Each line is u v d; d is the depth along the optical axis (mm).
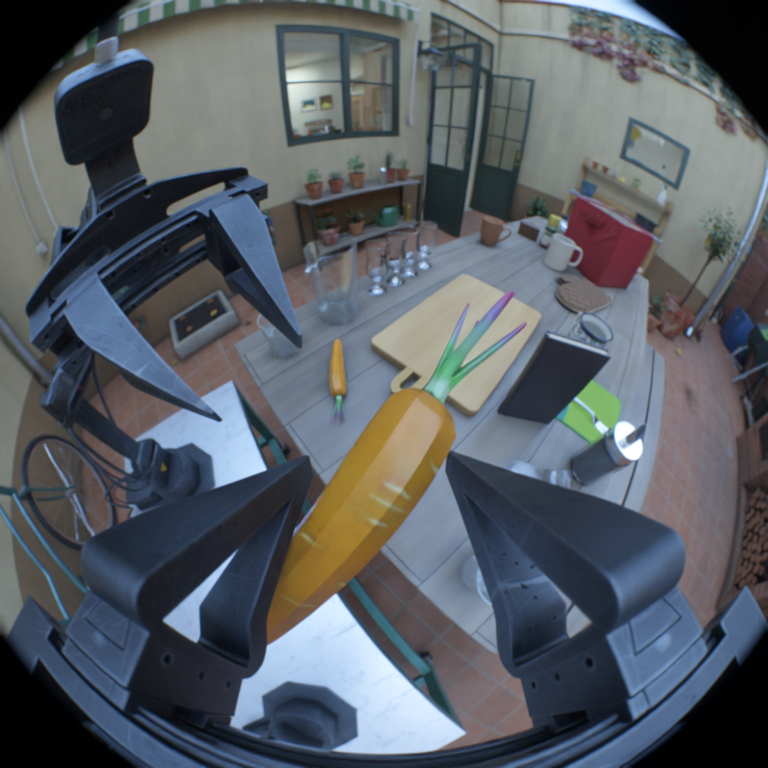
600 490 350
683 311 1570
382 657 331
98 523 813
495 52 1284
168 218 86
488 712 429
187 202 1210
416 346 524
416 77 1370
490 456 406
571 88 1162
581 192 1946
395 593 820
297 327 96
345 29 731
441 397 90
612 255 634
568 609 425
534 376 352
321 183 1625
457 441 424
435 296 628
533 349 551
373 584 843
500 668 572
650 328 1726
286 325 99
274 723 169
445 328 557
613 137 1282
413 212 2707
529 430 431
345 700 262
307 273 2125
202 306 1717
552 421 440
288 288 1993
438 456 80
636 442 273
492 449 413
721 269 1026
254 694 243
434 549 324
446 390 92
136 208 72
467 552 318
